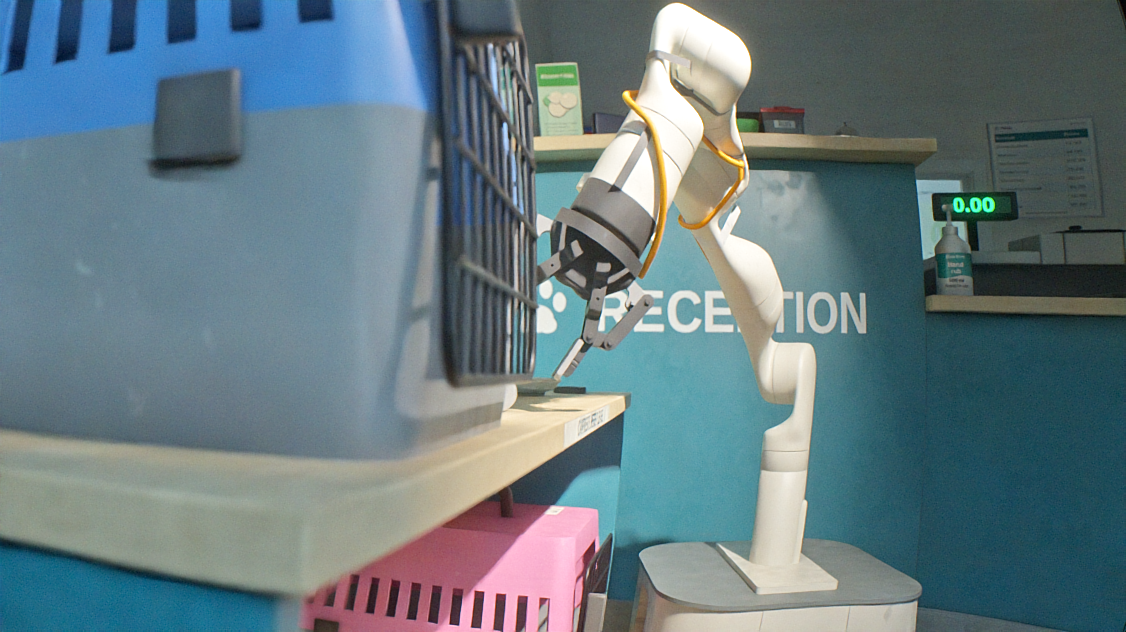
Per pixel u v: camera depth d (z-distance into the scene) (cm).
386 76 31.3
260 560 21.9
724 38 59.0
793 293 143.1
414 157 31.4
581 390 117.5
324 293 32.1
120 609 24.9
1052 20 224.2
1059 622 103.4
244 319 34.0
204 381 35.0
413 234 31.6
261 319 33.6
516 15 30.4
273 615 22.1
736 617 85.1
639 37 346.5
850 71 273.8
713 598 90.6
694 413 156.5
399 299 31.6
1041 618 104.8
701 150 85.0
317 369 32.3
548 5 374.6
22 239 39.9
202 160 34.5
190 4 61.6
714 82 60.4
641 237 63.0
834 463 133.1
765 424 145.6
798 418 96.7
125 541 24.4
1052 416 105.9
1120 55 212.8
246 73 34.0
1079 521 102.9
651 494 160.8
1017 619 106.6
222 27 35.1
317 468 29.9
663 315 162.6
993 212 129.2
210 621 23.1
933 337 119.2
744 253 89.9
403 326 31.8
